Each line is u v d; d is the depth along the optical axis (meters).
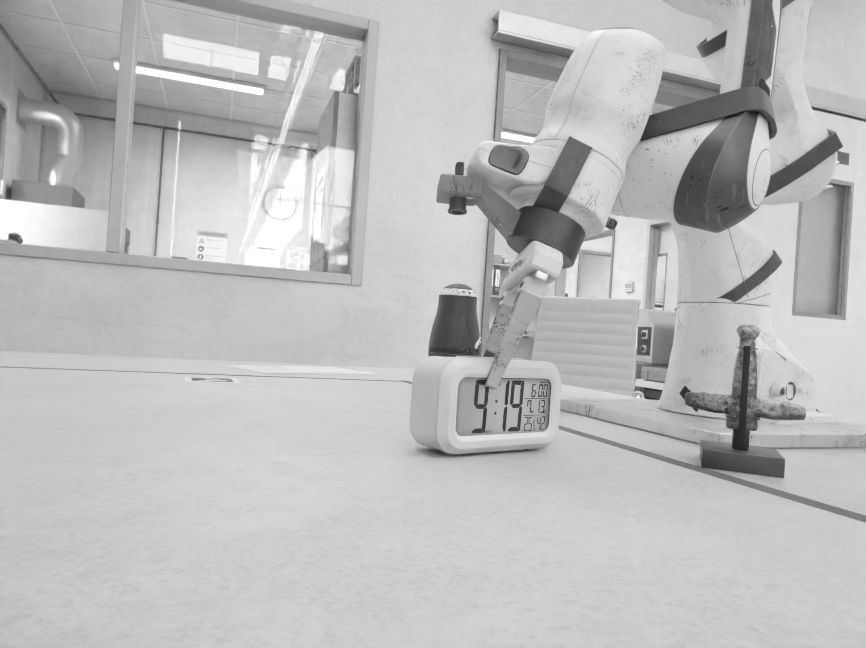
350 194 2.486
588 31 2.669
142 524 0.289
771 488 0.457
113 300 2.110
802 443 0.667
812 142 0.772
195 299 2.191
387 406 0.799
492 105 2.535
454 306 0.976
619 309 2.736
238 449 0.471
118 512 0.304
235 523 0.299
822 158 0.773
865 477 0.526
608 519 0.348
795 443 0.663
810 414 0.795
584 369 2.734
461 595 0.234
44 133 5.966
